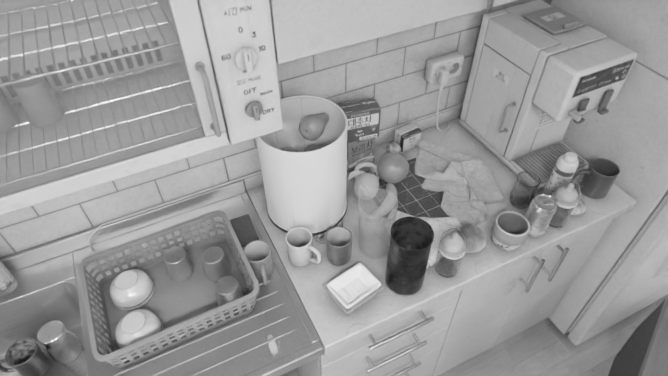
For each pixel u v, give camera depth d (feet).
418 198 4.746
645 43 4.194
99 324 3.648
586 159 5.199
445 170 4.846
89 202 4.171
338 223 4.540
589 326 6.024
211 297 4.015
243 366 3.601
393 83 4.853
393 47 4.542
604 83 4.110
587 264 5.697
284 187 4.037
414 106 5.223
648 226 4.781
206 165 4.478
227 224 4.160
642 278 5.479
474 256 4.252
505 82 4.644
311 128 4.007
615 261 5.303
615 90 4.288
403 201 4.722
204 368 3.587
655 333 4.483
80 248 4.416
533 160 4.932
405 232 3.872
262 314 3.904
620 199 4.693
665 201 4.555
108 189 4.170
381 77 4.727
